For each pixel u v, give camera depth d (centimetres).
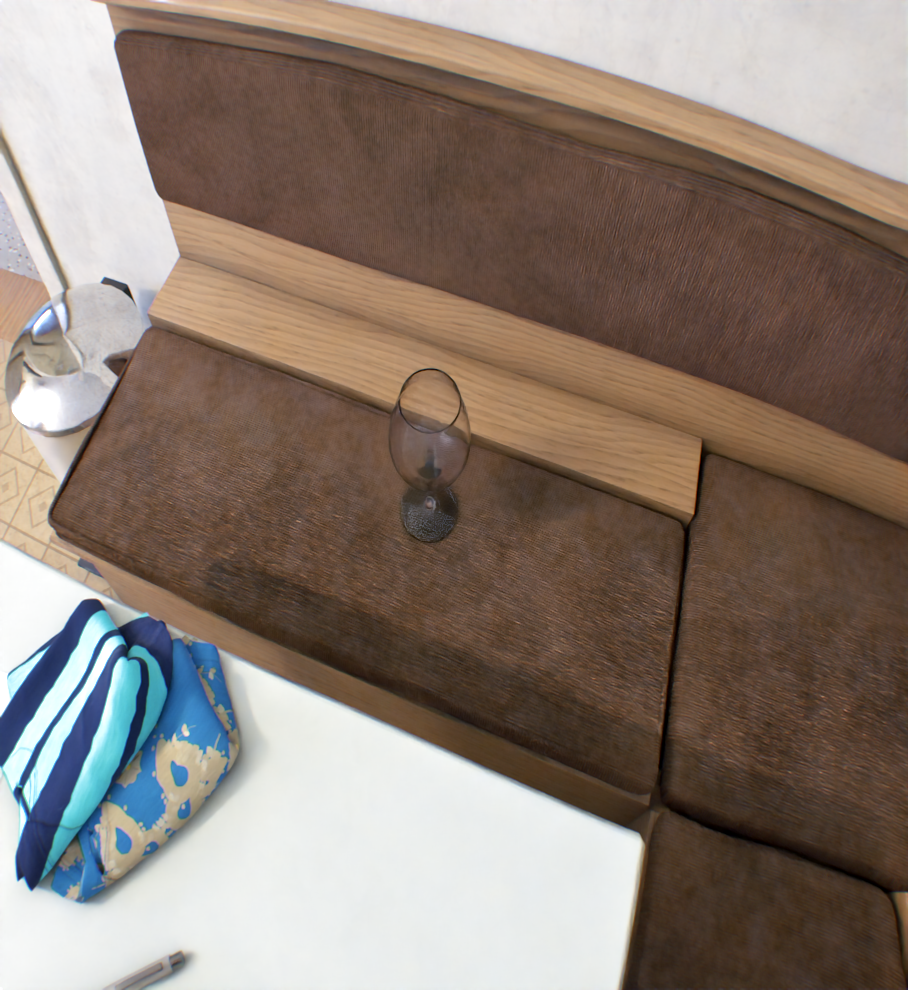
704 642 88.1
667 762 83.0
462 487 97.0
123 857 47.6
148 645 53.6
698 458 99.6
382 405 104.0
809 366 79.8
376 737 53.4
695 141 66.6
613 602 90.3
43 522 144.3
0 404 157.4
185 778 49.5
